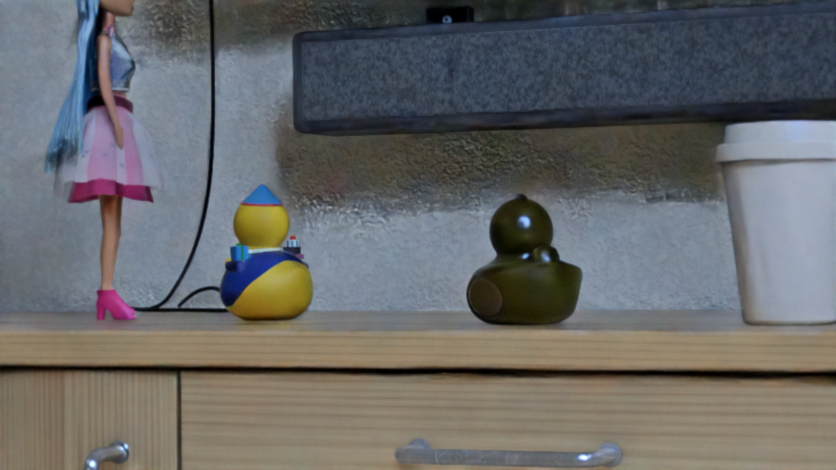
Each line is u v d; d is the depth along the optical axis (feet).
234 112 6.370
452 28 5.771
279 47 6.314
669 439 4.378
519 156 6.025
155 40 6.474
